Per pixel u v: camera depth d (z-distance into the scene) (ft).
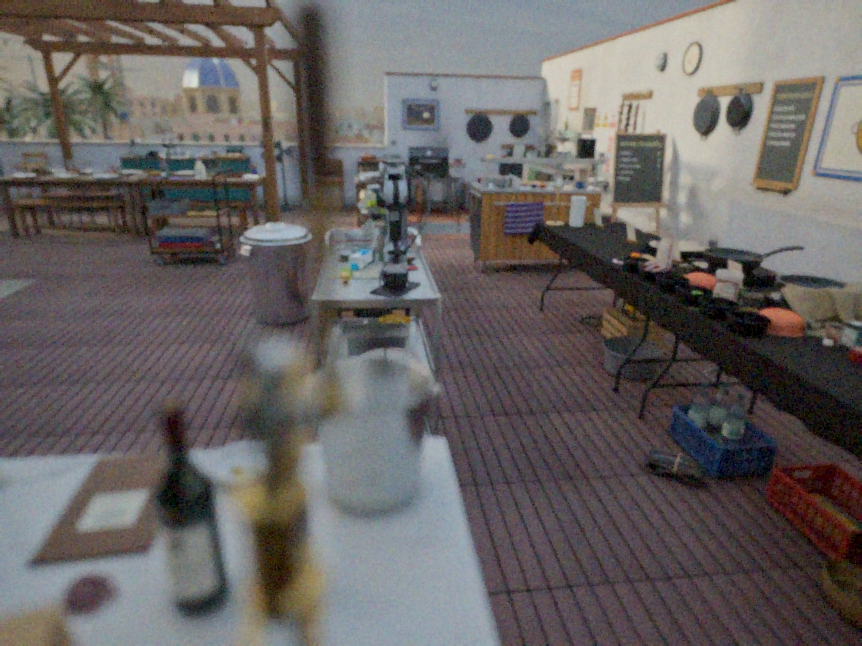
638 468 8.496
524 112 32.722
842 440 5.557
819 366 6.298
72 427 9.282
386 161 31.163
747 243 15.542
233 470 3.269
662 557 6.754
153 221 23.572
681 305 8.342
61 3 17.666
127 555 2.651
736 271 8.472
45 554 2.623
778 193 14.072
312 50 0.956
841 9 12.312
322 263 1.118
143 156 29.651
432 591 2.491
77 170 25.864
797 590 6.312
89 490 3.075
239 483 3.101
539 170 27.253
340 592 2.476
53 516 2.905
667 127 19.490
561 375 11.582
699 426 9.015
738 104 15.426
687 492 7.963
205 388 10.707
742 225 15.730
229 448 3.348
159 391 10.555
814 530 7.016
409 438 2.821
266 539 1.118
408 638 2.263
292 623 1.547
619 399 10.622
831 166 12.637
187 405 10.064
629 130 22.285
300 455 1.357
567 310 15.631
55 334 13.191
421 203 31.337
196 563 2.244
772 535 7.155
